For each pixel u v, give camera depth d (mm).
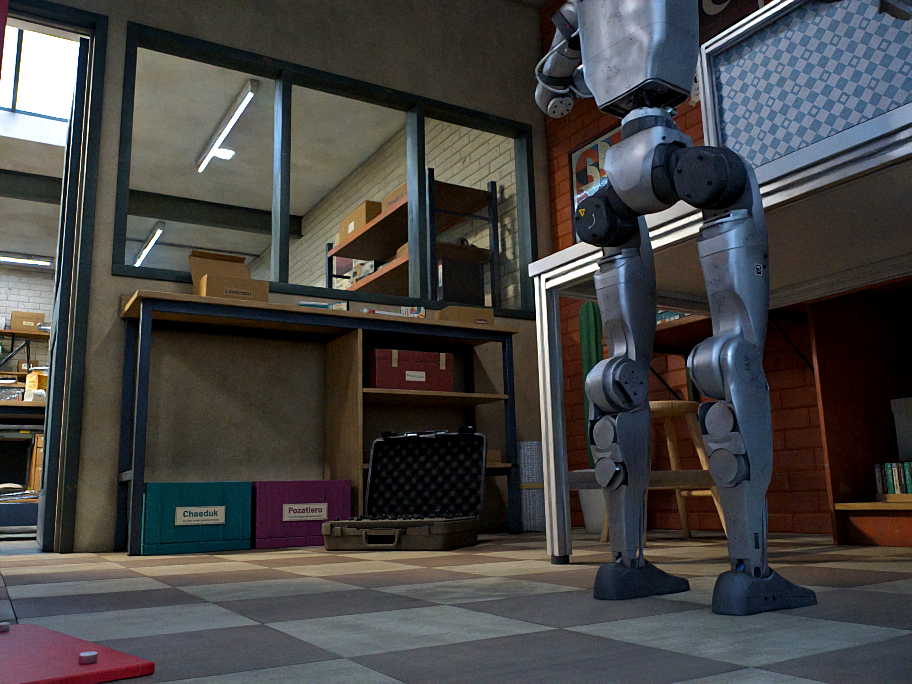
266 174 6777
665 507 3422
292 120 5820
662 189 1301
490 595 1378
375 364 3239
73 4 3199
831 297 2316
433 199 4477
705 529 3230
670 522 3391
